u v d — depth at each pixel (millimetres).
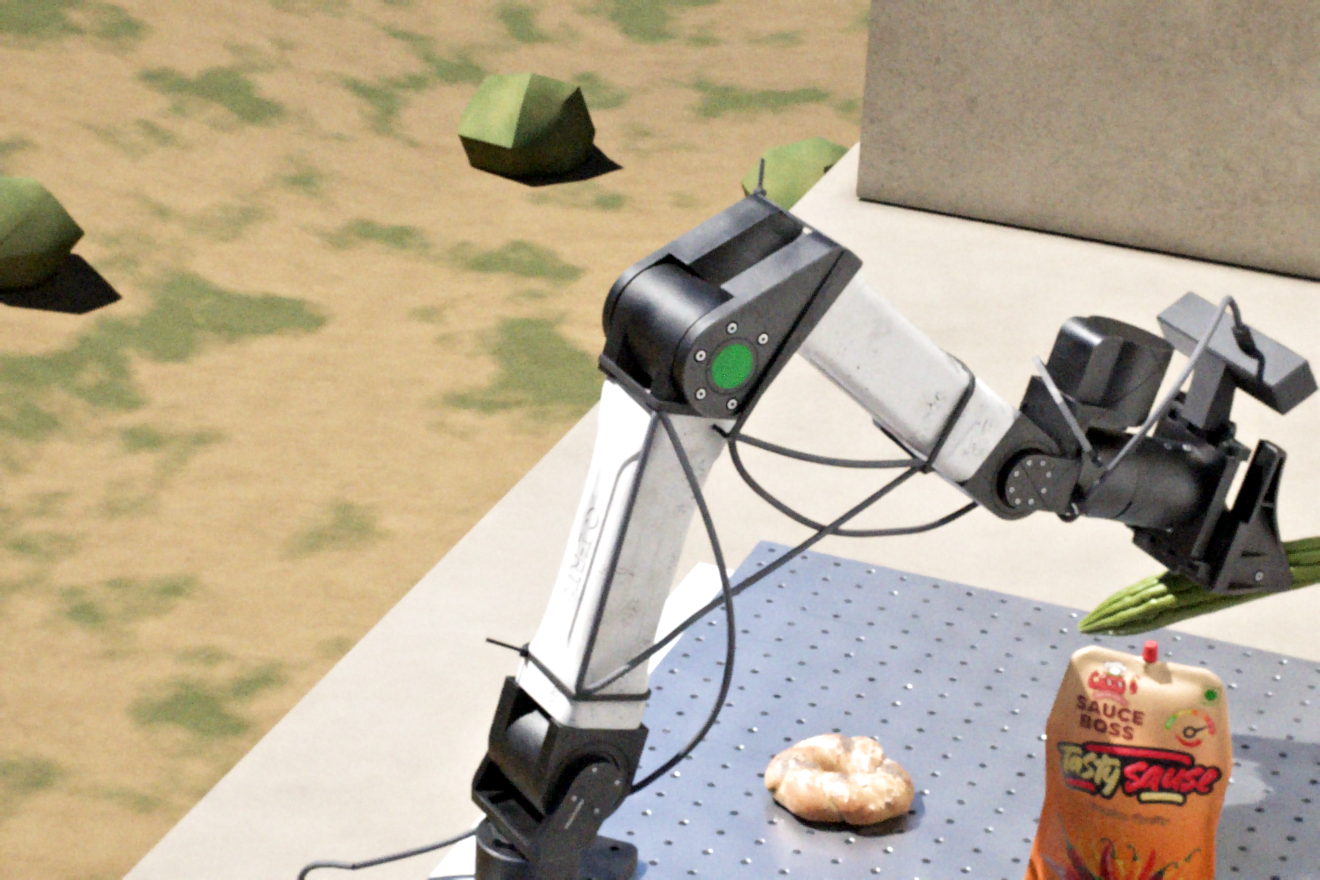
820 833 1968
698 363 1696
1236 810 2016
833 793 1968
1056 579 3868
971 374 1834
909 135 4953
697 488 1706
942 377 1822
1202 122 4771
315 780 3364
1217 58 4723
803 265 1709
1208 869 1834
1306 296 4748
